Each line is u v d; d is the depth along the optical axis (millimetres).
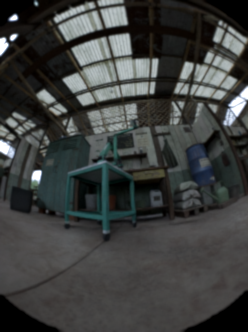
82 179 1266
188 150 1753
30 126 3565
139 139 2505
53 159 2071
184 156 2138
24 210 1094
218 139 1388
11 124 2905
